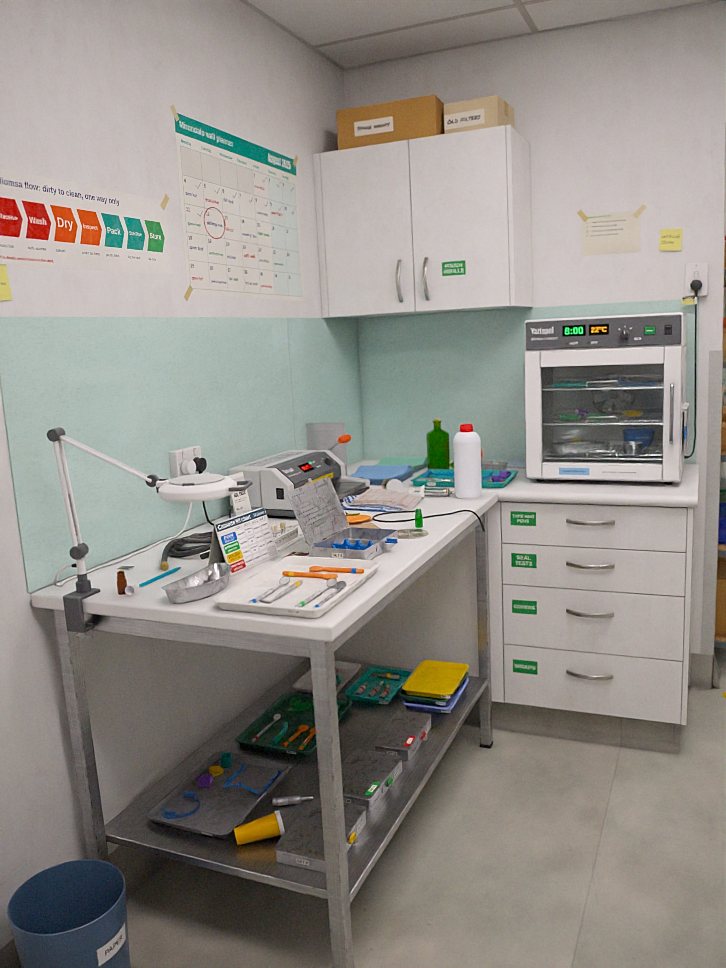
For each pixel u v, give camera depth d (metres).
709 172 2.732
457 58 2.990
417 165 2.799
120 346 2.002
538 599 2.643
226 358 2.447
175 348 2.210
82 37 1.847
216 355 2.397
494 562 2.680
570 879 2.028
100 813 1.866
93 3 1.875
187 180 2.245
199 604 1.616
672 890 1.961
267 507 2.366
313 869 1.720
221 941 1.873
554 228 2.971
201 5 2.278
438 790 2.472
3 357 1.664
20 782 1.737
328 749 1.540
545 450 2.849
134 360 2.053
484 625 2.631
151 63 2.083
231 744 2.298
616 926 1.853
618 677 2.585
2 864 1.692
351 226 2.938
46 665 1.804
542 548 2.605
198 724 2.365
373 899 1.996
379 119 2.855
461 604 2.756
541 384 2.752
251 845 1.822
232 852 1.799
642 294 2.894
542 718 2.786
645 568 2.487
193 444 2.301
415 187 2.817
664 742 2.630
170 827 1.905
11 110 1.665
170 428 2.200
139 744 2.114
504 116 2.785
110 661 2.004
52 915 1.744
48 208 1.772
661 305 2.870
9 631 1.704
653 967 1.721
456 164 2.745
